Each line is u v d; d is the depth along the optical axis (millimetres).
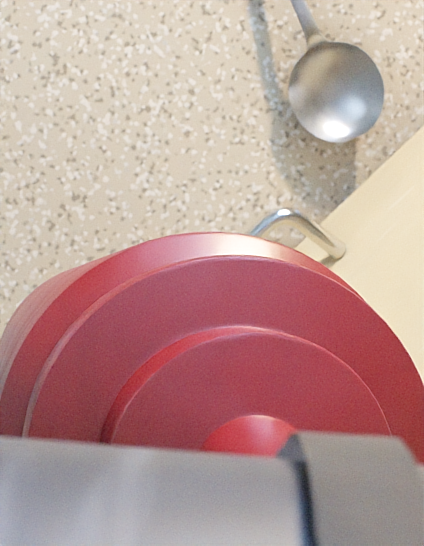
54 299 150
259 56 582
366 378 140
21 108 573
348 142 597
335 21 583
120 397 133
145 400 126
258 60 582
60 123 577
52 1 564
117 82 576
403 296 519
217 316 137
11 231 586
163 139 585
